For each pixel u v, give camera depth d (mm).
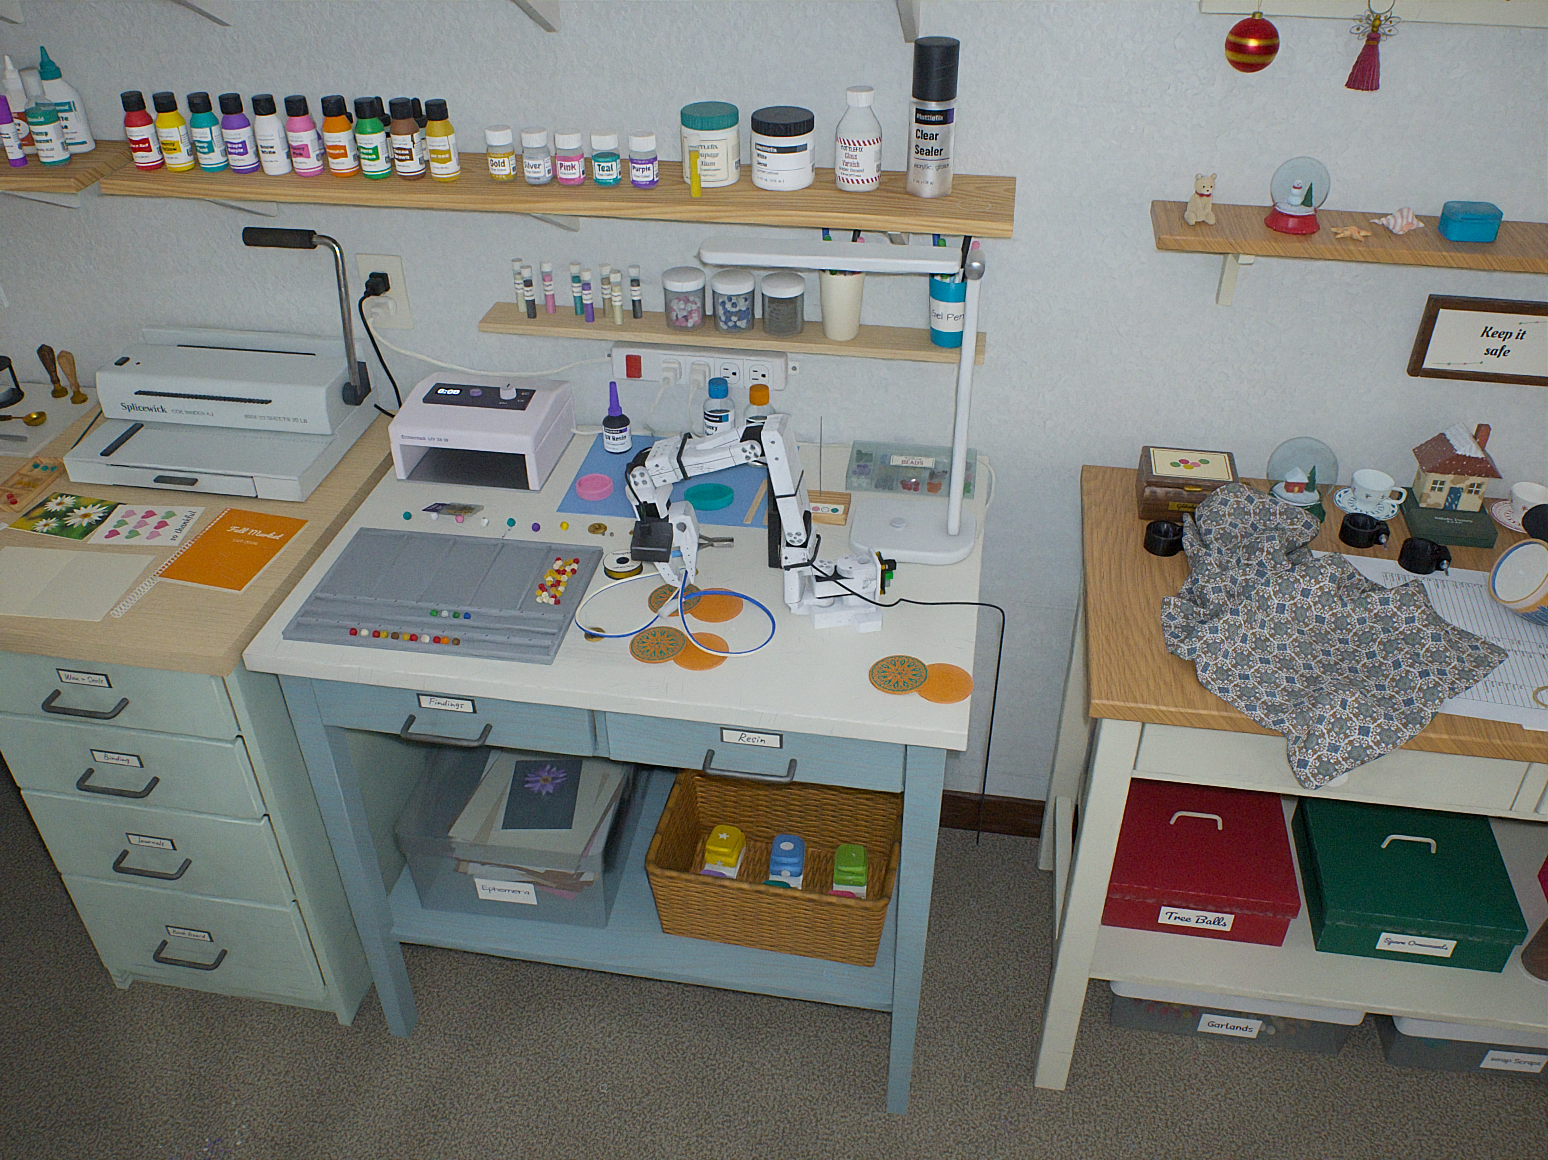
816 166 1681
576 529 1718
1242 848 1867
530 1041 1958
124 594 1610
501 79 1687
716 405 1848
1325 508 1741
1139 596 1583
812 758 1471
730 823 1979
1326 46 1493
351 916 1953
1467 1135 1808
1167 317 1714
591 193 1605
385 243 1853
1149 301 1706
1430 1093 1864
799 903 1730
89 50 1760
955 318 1697
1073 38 1538
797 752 1470
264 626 1553
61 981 2051
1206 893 1800
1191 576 1596
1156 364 1754
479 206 1612
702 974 1792
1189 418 1791
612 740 1510
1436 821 1904
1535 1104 1845
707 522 1725
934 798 1483
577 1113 1860
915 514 1700
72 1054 1941
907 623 1544
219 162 1693
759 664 1485
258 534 1705
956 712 1414
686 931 1832
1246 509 1655
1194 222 1549
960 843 2278
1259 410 1766
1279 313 1684
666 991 2031
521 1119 1852
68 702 1632
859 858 1879
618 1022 1985
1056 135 1606
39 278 1989
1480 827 1893
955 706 1422
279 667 1513
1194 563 1585
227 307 1960
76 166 1732
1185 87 1547
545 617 1545
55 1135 1832
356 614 1557
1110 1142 1812
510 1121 1850
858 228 1543
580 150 1724
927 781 1470
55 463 1870
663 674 1472
